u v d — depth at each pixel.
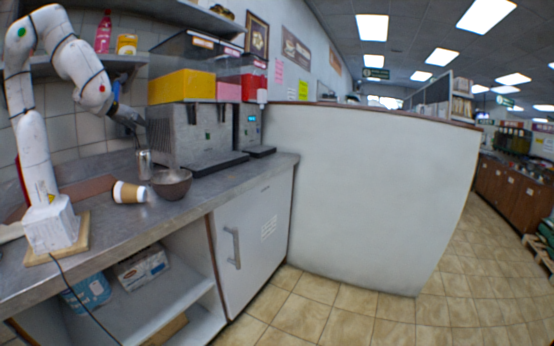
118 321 0.392
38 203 0.184
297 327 0.871
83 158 0.589
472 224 1.656
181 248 0.758
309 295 1.113
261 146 1.166
